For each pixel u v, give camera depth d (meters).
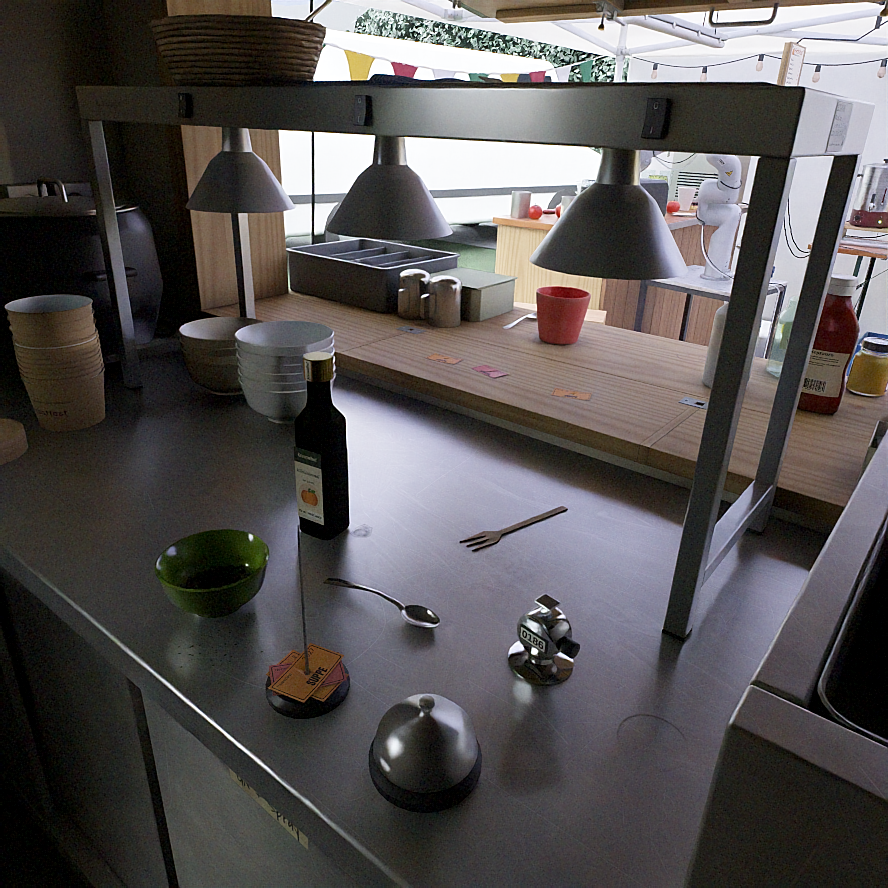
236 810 0.674
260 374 1.025
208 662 0.612
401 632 0.657
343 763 0.521
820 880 0.272
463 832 0.474
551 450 1.037
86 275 1.173
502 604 0.700
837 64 4.279
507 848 0.464
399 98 0.669
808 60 4.445
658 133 0.523
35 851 1.375
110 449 0.989
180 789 0.756
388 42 6.371
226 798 0.681
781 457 0.796
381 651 0.632
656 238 0.674
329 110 0.728
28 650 1.082
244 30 0.869
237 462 0.966
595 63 9.527
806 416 1.062
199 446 1.008
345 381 1.279
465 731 0.503
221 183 1.009
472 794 0.501
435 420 1.126
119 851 1.111
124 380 1.203
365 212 0.839
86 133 1.037
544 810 0.491
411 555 0.774
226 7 1.363
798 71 3.879
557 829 0.478
